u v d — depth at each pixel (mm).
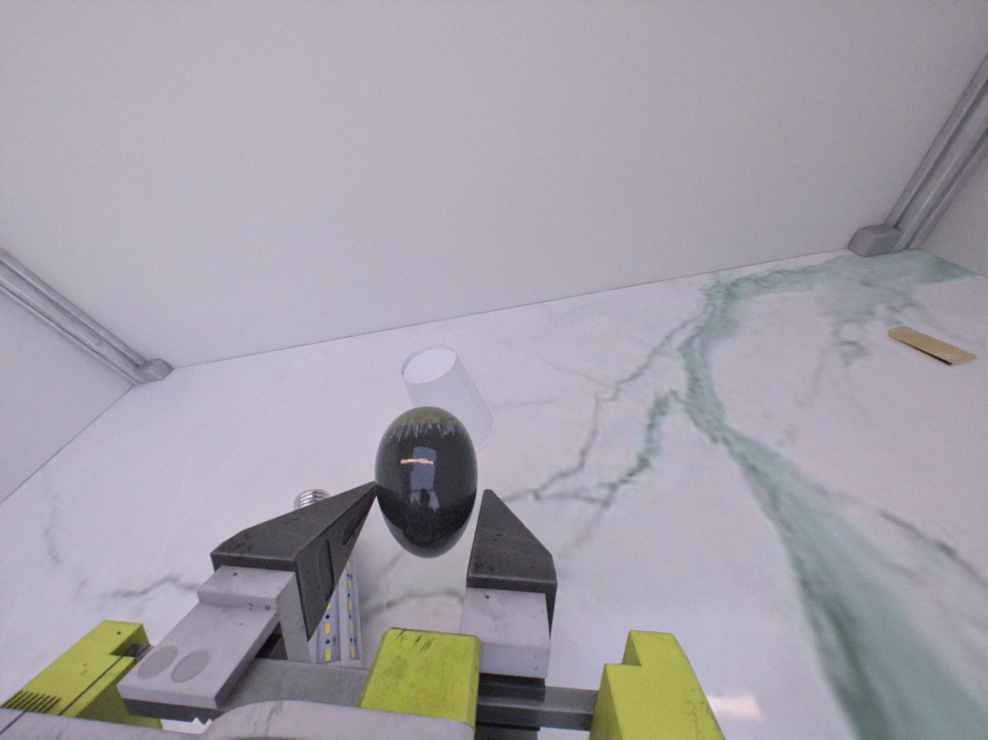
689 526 216
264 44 270
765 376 290
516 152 328
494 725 82
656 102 301
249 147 322
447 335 442
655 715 63
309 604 97
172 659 72
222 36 266
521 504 251
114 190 347
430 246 396
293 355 488
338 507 121
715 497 226
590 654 180
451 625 203
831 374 278
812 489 217
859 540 192
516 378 354
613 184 350
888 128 315
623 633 184
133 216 366
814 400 263
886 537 190
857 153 330
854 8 258
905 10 259
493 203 362
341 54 275
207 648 74
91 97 292
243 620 80
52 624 256
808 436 243
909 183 349
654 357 335
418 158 331
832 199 362
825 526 200
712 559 200
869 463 221
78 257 399
